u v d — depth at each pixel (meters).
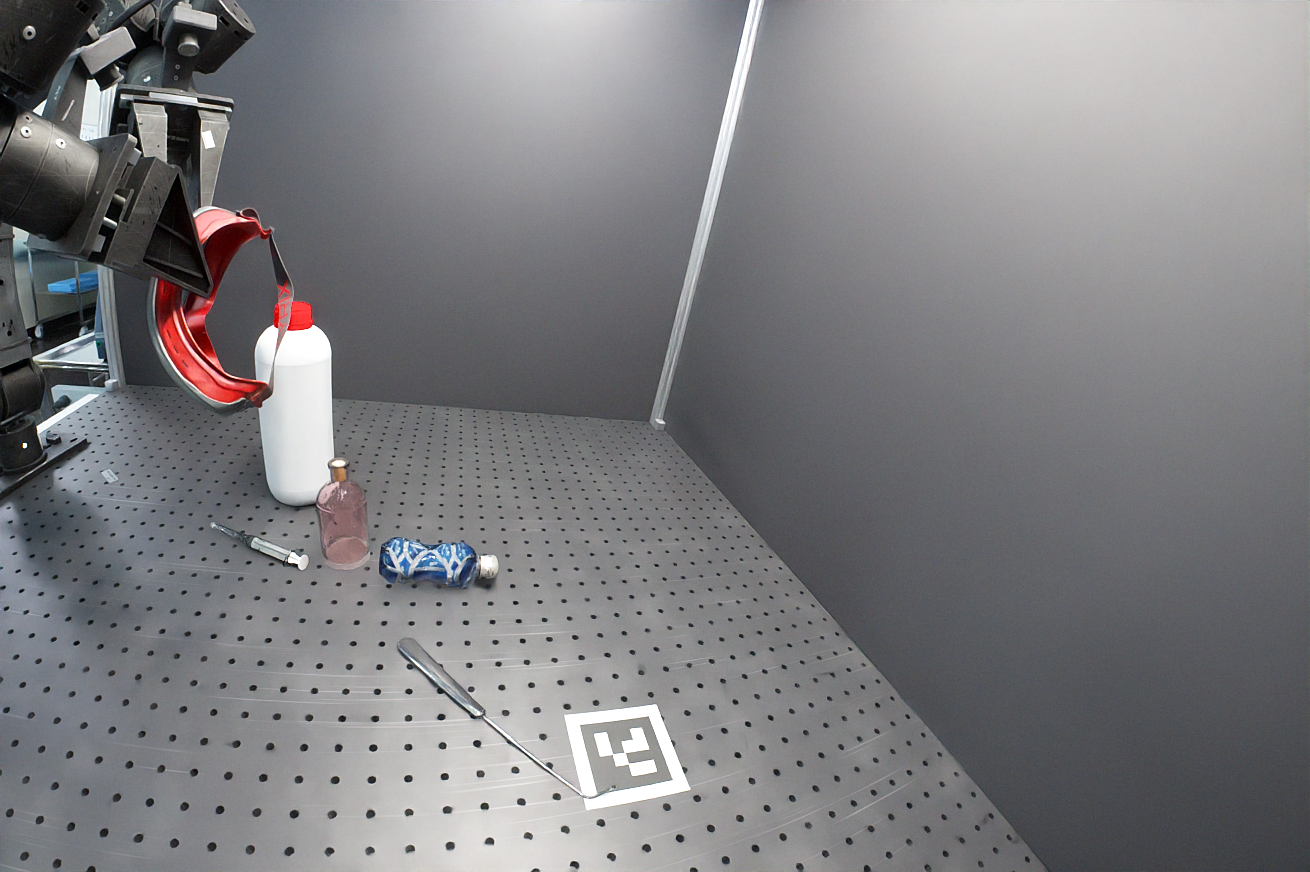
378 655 0.342
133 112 0.207
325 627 0.349
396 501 0.546
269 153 0.565
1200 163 0.173
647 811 0.274
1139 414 0.234
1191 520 0.195
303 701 0.280
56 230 0.147
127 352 0.591
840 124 0.524
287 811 0.206
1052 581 0.287
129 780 0.173
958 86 0.358
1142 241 0.224
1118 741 0.210
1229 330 0.173
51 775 0.144
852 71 0.494
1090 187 0.256
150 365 0.618
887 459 0.464
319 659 0.318
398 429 0.722
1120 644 0.228
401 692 0.317
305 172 0.599
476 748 0.292
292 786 0.222
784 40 0.621
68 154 0.134
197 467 0.483
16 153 0.106
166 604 0.302
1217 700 0.155
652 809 0.276
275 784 0.218
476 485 0.626
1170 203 0.200
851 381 0.519
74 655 0.220
